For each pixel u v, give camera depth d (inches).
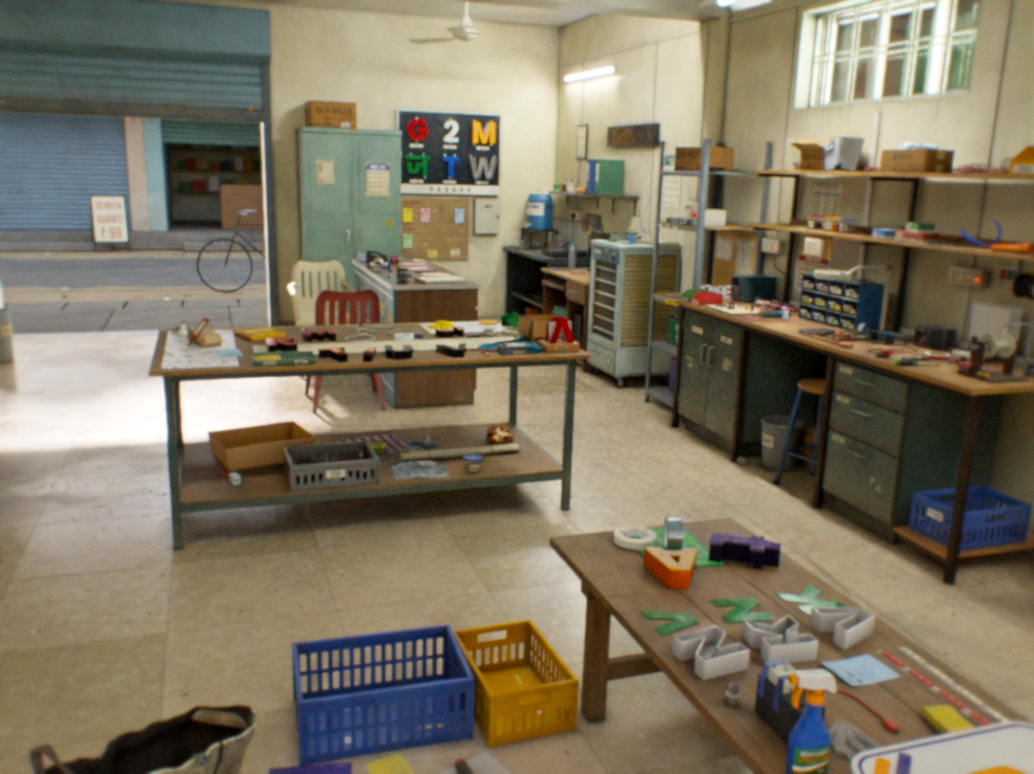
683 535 109.73
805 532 171.46
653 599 99.82
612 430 234.70
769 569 108.25
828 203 213.34
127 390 260.69
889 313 196.00
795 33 222.18
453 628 132.20
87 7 300.69
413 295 243.84
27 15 295.30
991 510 153.59
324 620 133.45
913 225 171.69
